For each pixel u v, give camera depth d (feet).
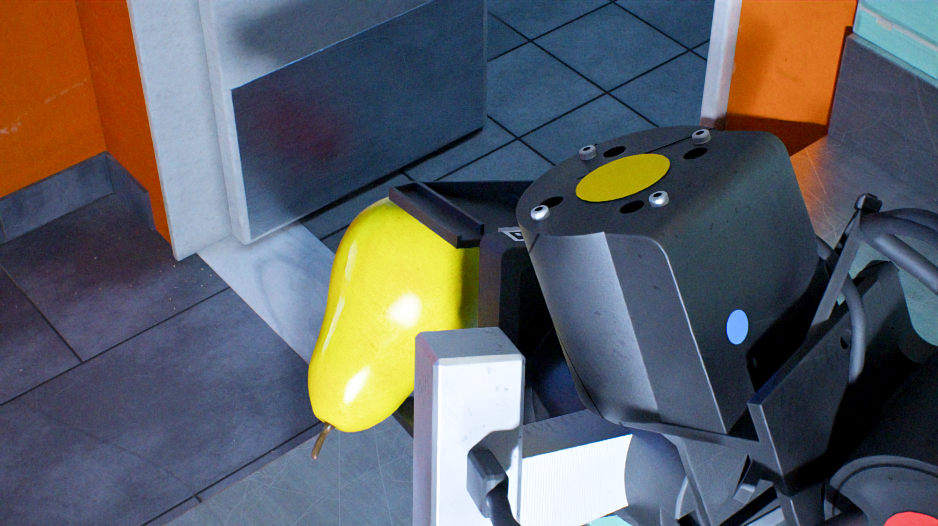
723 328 1.225
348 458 2.620
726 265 1.224
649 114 8.207
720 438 1.239
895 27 3.025
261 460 6.413
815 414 1.237
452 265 1.828
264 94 6.877
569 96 8.330
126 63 6.800
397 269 1.816
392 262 1.819
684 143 1.314
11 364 6.830
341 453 2.628
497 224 1.718
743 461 1.310
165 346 6.913
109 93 7.170
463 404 1.281
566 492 1.368
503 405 1.291
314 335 6.955
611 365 1.277
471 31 7.567
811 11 3.239
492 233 1.602
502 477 1.245
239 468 6.380
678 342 1.216
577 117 8.189
